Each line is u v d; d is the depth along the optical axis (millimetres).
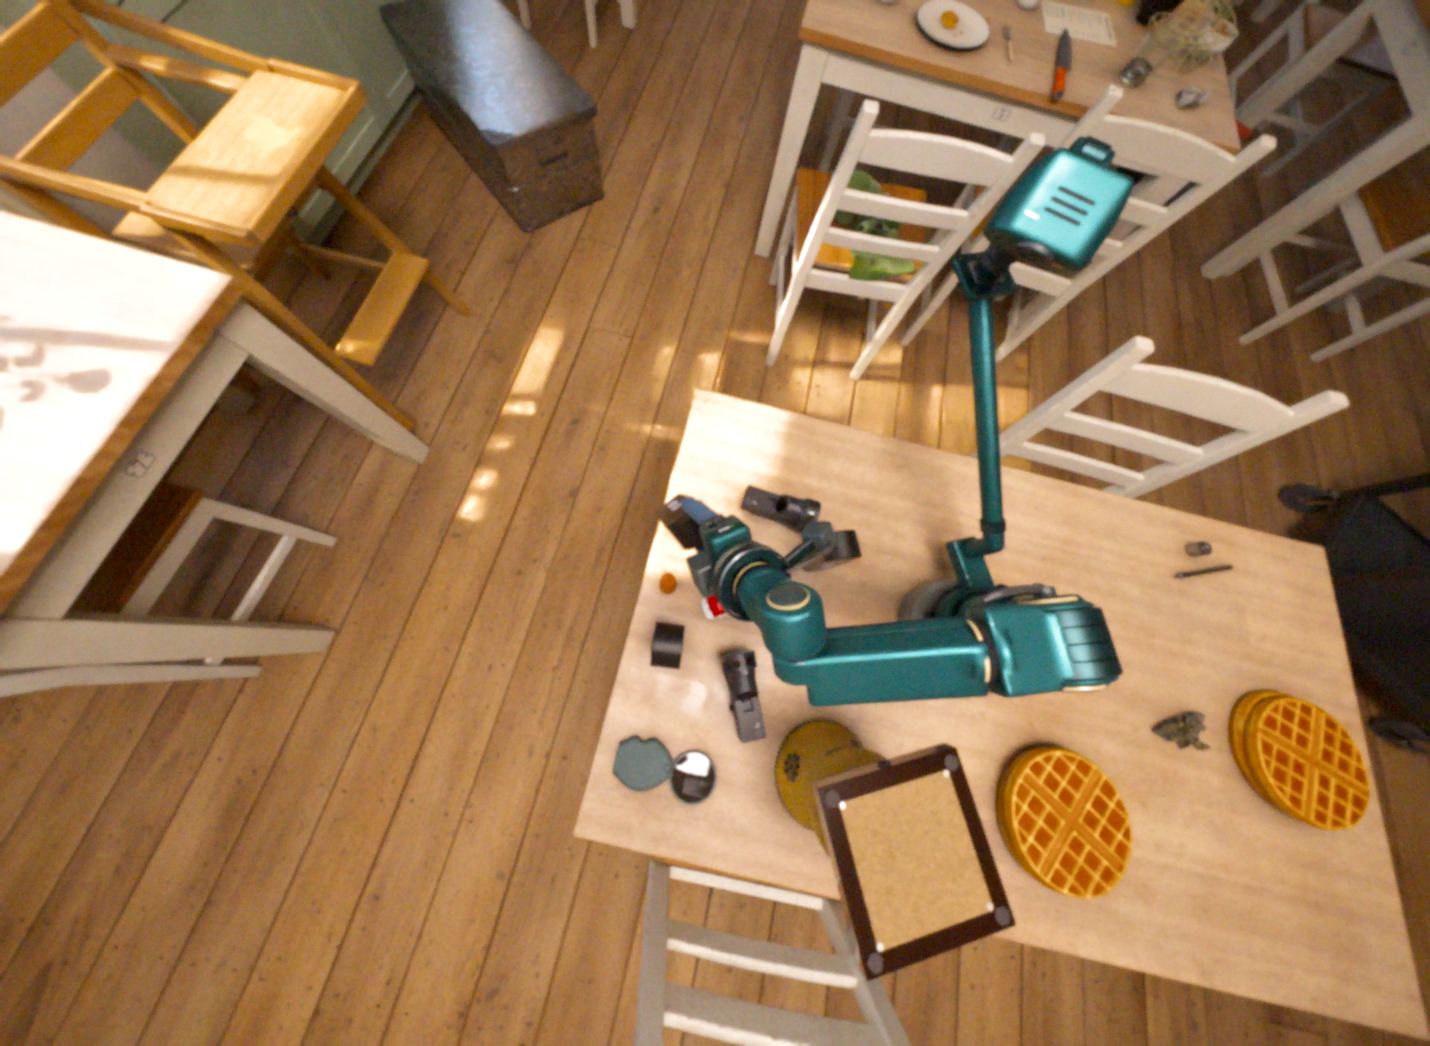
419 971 1094
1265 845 658
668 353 1689
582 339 1681
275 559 1200
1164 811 660
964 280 507
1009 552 762
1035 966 1211
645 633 669
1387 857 669
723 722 642
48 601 687
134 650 811
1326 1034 1229
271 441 1453
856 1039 591
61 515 657
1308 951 622
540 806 1219
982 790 646
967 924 387
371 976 1084
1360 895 649
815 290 1844
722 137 2065
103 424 689
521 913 1146
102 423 689
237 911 1097
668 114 2080
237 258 995
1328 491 1633
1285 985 607
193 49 911
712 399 799
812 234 1159
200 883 1107
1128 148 1018
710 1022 570
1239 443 850
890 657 311
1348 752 674
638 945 1149
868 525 753
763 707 653
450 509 1439
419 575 1370
